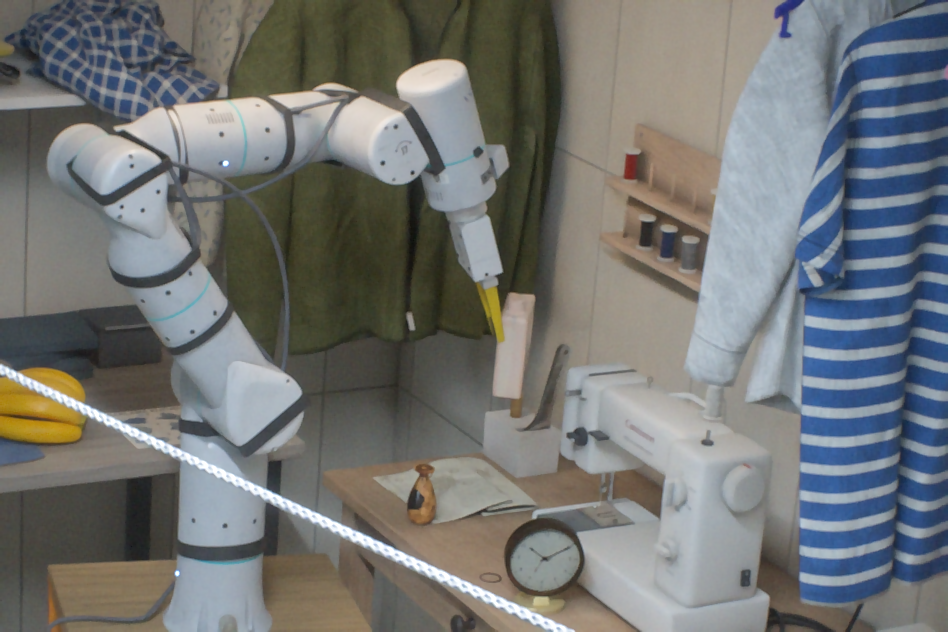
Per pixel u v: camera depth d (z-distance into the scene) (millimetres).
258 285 3837
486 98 3911
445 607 3586
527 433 3864
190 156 3168
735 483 3199
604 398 3435
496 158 3347
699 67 3675
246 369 3245
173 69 3912
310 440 4651
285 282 3319
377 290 3975
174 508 4562
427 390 4592
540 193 4004
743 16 3557
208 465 1520
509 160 3972
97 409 3951
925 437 2733
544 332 4180
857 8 2677
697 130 3699
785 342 2807
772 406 2912
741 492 3207
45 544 4459
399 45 3788
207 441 3374
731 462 3220
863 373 2653
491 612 3390
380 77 3816
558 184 4087
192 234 3145
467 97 3264
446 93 3238
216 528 3391
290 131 3237
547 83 4045
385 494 3771
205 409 3317
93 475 3720
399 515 3695
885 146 2568
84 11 3842
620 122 3893
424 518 3653
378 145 3210
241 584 3431
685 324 3785
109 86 3765
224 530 3392
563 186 4073
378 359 4661
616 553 3439
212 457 3368
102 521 4499
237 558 3406
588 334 4050
